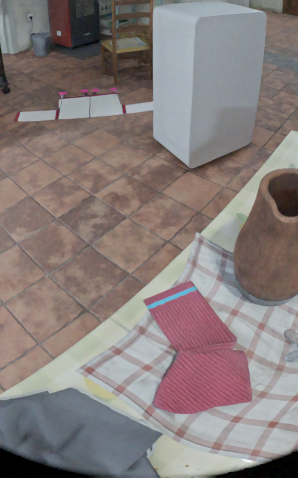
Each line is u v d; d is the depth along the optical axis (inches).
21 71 135.81
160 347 13.63
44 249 54.93
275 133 90.30
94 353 13.21
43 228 59.63
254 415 9.48
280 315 14.75
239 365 11.73
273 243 13.29
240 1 152.65
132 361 12.86
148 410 10.27
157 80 77.24
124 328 14.71
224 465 7.04
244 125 80.29
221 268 18.22
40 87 120.10
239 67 71.20
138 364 12.70
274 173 15.44
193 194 69.02
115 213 64.14
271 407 9.72
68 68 136.80
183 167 77.48
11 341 37.21
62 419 9.26
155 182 72.75
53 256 53.64
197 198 67.88
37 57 151.87
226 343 12.76
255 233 14.31
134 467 7.04
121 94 113.30
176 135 75.84
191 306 15.77
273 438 7.99
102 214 63.81
